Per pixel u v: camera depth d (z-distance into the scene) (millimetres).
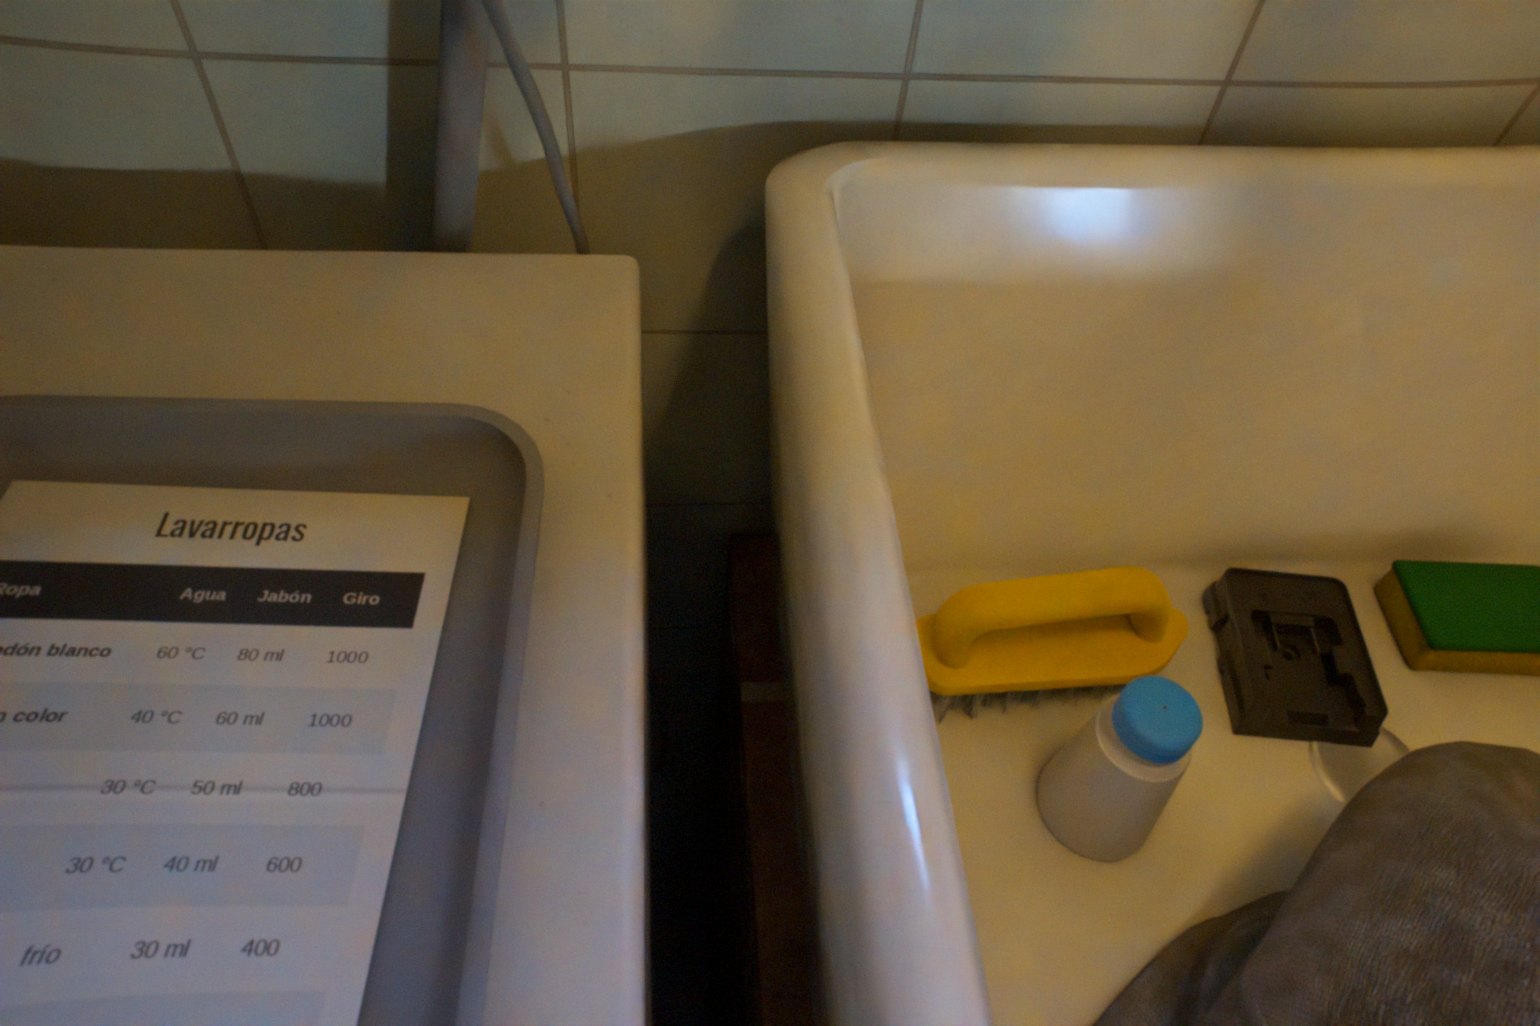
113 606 334
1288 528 672
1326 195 499
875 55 470
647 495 690
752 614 687
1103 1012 518
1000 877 556
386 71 458
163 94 459
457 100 417
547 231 527
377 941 280
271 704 318
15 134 469
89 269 434
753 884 581
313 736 312
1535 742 630
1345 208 505
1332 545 689
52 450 369
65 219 502
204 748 308
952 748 599
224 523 357
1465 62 499
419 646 333
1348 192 499
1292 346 564
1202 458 619
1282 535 677
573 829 305
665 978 1083
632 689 335
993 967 527
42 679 318
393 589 345
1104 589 572
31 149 475
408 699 322
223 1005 267
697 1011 1066
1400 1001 410
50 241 510
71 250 441
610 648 343
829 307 409
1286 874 568
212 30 440
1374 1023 413
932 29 463
